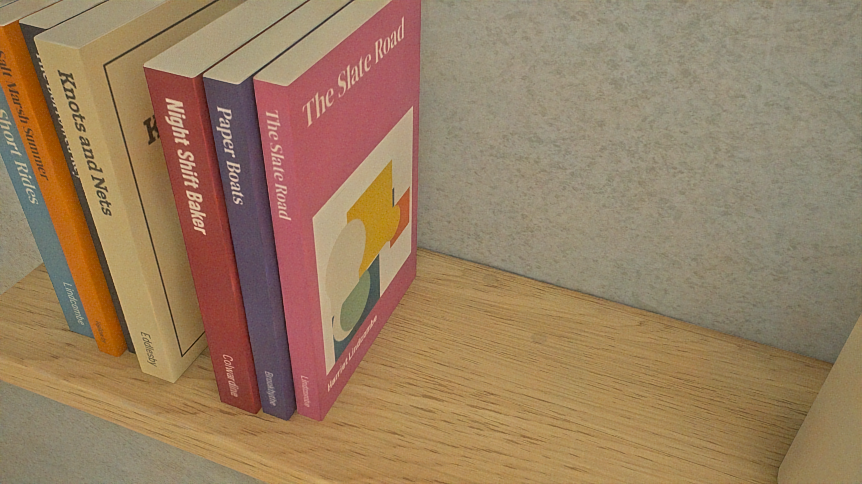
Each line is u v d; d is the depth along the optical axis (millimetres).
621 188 434
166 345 403
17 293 473
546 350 447
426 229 510
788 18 350
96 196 347
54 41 299
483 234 494
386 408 410
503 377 430
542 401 417
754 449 397
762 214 411
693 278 452
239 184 309
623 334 459
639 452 393
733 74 374
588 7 381
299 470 380
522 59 411
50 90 330
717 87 380
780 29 354
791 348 454
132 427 421
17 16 316
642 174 424
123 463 918
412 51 386
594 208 449
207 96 287
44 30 310
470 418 407
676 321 469
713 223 425
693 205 423
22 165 371
